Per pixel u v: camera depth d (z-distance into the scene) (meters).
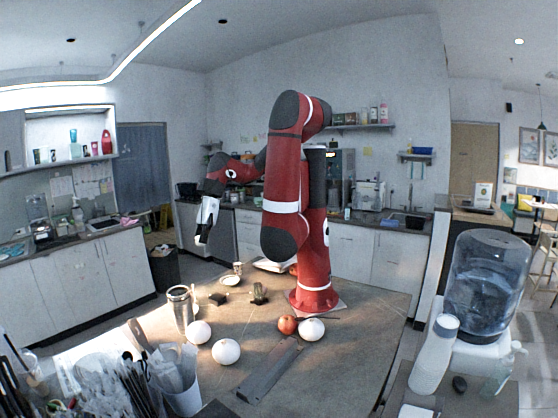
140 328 0.712
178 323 0.762
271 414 0.485
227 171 0.921
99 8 1.258
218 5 1.745
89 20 1.367
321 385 0.562
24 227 1.926
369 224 1.916
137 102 2.881
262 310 0.927
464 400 0.401
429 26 1.652
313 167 0.807
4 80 1.377
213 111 3.713
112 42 1.886
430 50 1.733
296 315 0.883
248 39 2.538
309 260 0.879
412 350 1.575
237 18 2.021
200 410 0.347
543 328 1.192
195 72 3.522
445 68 1.701
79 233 2.023
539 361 0.910
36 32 1.151
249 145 3.400
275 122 0.629
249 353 0.702
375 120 2.135
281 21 2.128
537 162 3.023
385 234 1.863
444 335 0.433
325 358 0.659
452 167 3.794
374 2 1.639
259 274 1.223
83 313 1.862
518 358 1.076
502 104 2.865
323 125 0.729
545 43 1.061
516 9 0.894
